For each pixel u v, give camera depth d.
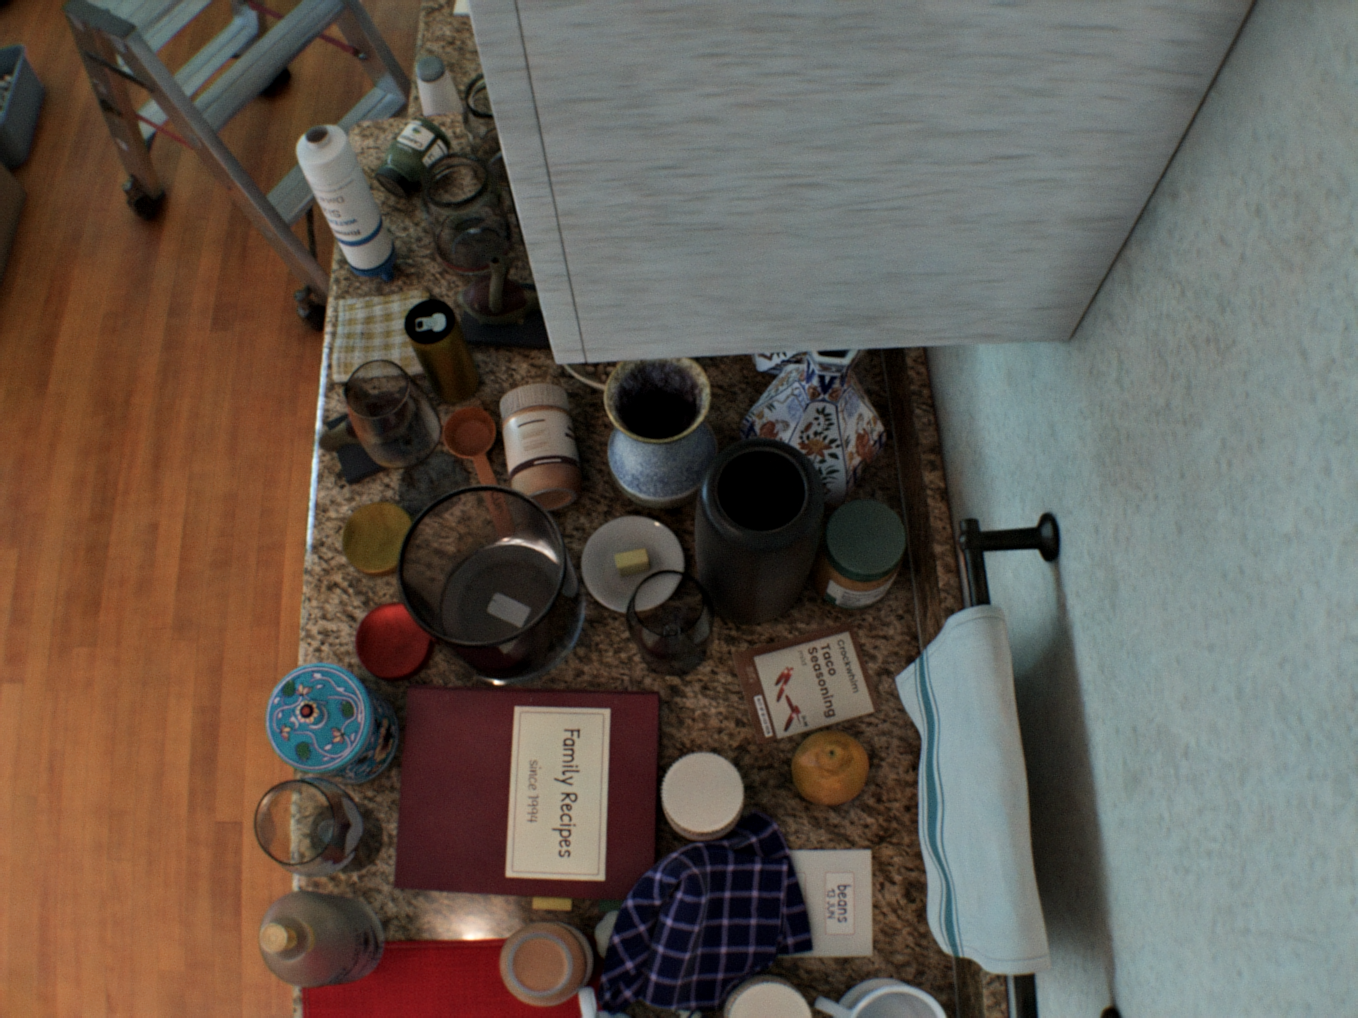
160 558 2.074
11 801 1.887
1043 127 0.474
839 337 0.652
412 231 1.254
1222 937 0.474
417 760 1.001
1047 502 0.734
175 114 1.771
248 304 2.290
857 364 1.179
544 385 1.102
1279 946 0.418
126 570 2.065
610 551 1.096
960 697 0.705
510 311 1.161
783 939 0.950
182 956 1.787
